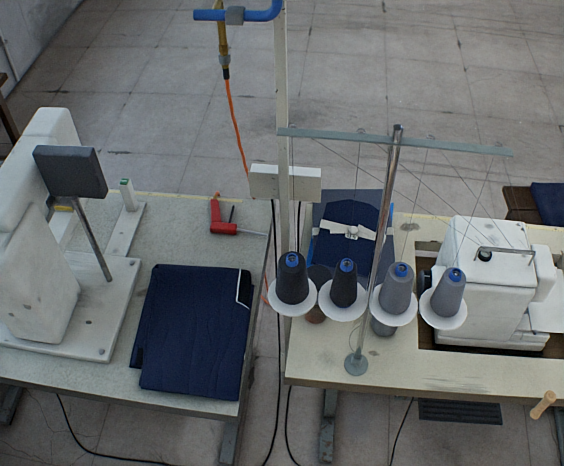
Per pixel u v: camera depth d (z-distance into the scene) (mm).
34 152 1080
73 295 1315
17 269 1049
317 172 1351
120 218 1550
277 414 1942
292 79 3305
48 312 1191
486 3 4026
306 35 3659
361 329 1121
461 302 1040
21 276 1066
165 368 1208
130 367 1250
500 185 2692
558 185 1998
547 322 1304
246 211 1572
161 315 1321
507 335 1295
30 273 1101
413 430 1896
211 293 1357
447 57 3477
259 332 2173
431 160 2814
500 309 1214
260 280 1415
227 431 1863
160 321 1310
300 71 3363
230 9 972
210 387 1189
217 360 1241
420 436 1880
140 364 1238
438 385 1215
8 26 3213
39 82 3396
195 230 1528
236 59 3470
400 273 953
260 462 1834
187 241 1503
